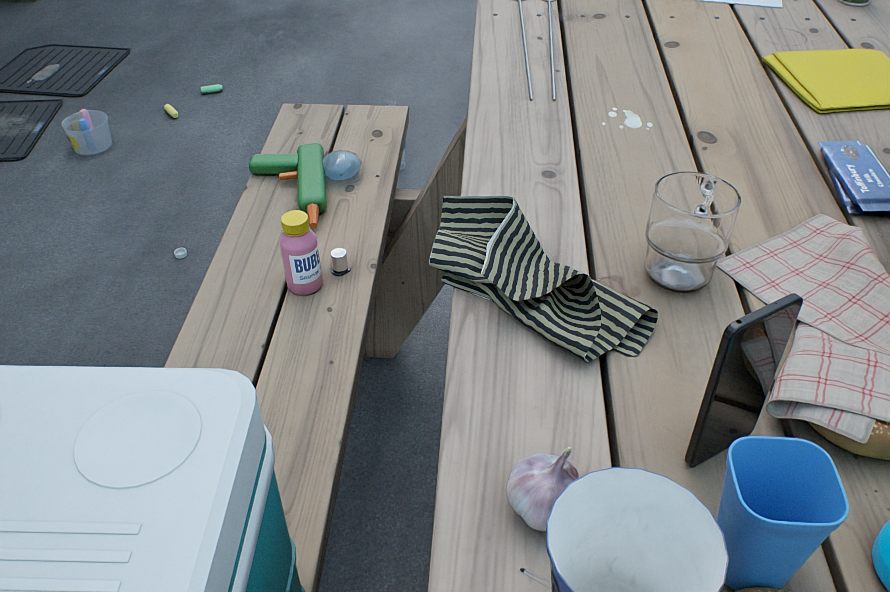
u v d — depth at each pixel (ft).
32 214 7.083
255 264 4.251
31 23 10.346
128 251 6.660
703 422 1.861
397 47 9.656
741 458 1.679
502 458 2.018
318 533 3.016
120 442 1.861
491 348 2.315
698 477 1.967
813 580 1.758
